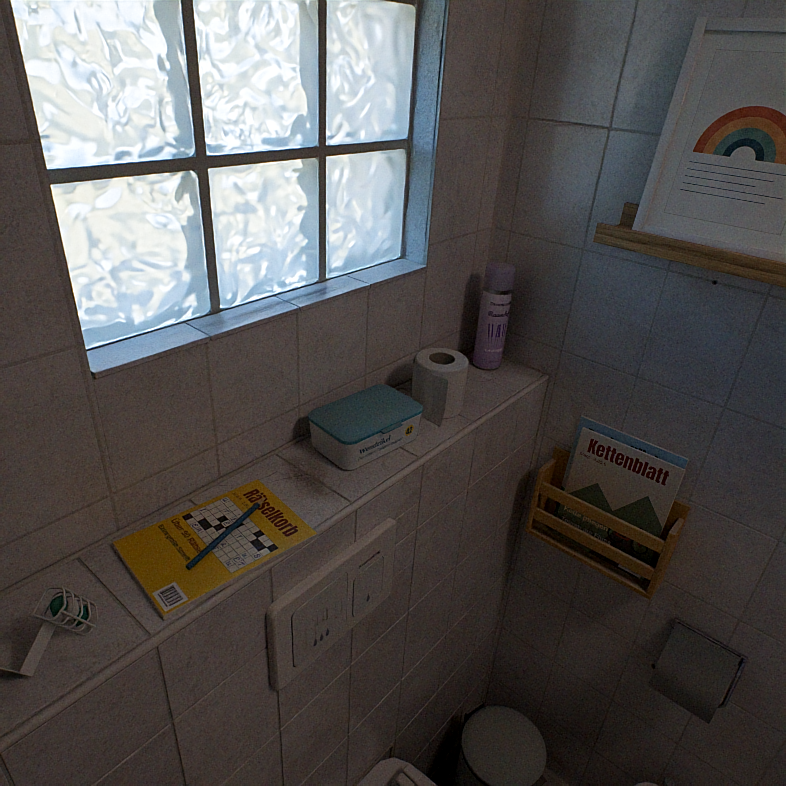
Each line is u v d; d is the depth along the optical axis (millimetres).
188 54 671
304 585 796
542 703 1587
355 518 853
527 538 1420
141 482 767
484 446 1103
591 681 1444
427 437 997
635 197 1000
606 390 1155
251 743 855
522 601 1503
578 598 1381
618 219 1030
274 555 736
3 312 572
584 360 1164
